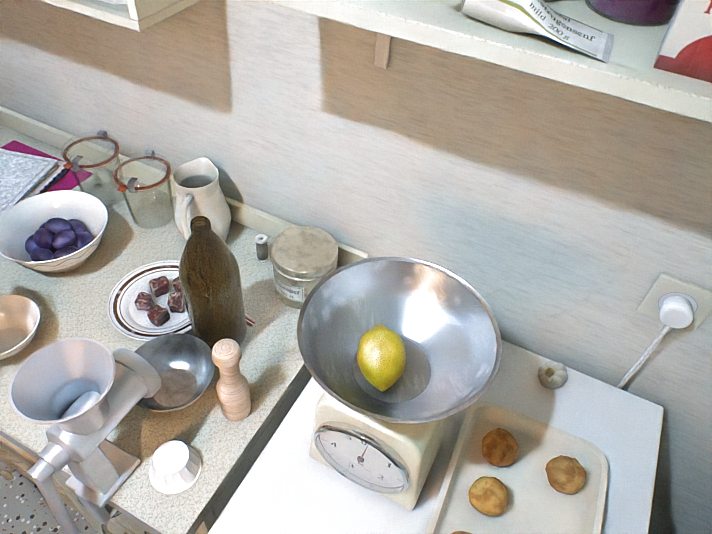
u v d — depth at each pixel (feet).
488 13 1.634
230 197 3.866
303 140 3.214
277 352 3.180
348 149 3.099
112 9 2.452
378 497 2.640
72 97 3.993
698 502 3.588
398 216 3.240
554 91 2.368
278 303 3.430
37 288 3.414
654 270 2.682
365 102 2.850
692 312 2.622
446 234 3.155
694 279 2.613
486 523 2.577
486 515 2.602
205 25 3.020
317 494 2.635
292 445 2.798
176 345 3.017
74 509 4.795
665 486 3.640
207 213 3.453
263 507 2.581
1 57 4.091
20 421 2.811
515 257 3.028
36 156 4.157
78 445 2.251
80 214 3.671
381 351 2.097
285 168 3.429
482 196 2.878
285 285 3.293
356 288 2.346
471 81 2.513
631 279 2.773
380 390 2.128
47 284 3.440
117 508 2.610
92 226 3.644
